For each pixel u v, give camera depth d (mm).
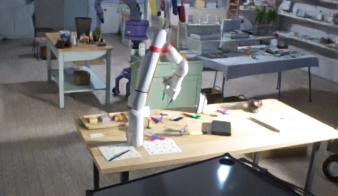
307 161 4160
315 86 7083
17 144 4144
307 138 2821
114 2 10946
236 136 2793
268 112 3311
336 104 6134
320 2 7558
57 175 3598
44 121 4803
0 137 4276
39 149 4073
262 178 1582
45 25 10060
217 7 8104
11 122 4702
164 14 7317
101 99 5712
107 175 3668
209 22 7625
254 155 3720
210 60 5194
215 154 2526
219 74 7455
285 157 4232
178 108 3278
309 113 5646
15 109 5127
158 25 7570
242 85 6833
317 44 7196
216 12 7967
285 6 8306
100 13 5091
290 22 8440
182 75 2607
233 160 1720
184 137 2728
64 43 5054
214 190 1479
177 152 2500
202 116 3134
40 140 4282
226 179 1563
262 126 3001
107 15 10583
